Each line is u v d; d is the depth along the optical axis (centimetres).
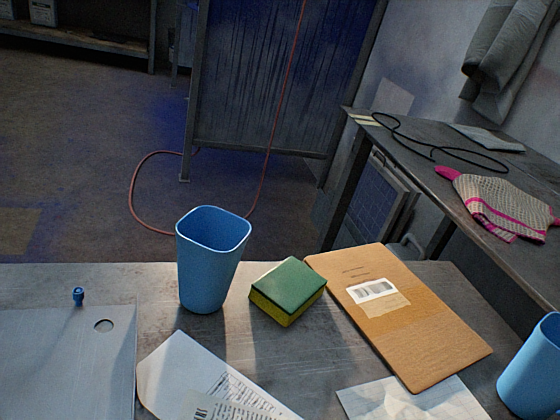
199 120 198.4
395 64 179.1
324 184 243.2
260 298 41.8
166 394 31.9
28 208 163.3
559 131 107.1
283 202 218.8
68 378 31.0
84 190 183.1
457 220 69.1
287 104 206.5
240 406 32.5
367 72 201.5
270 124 210.7
